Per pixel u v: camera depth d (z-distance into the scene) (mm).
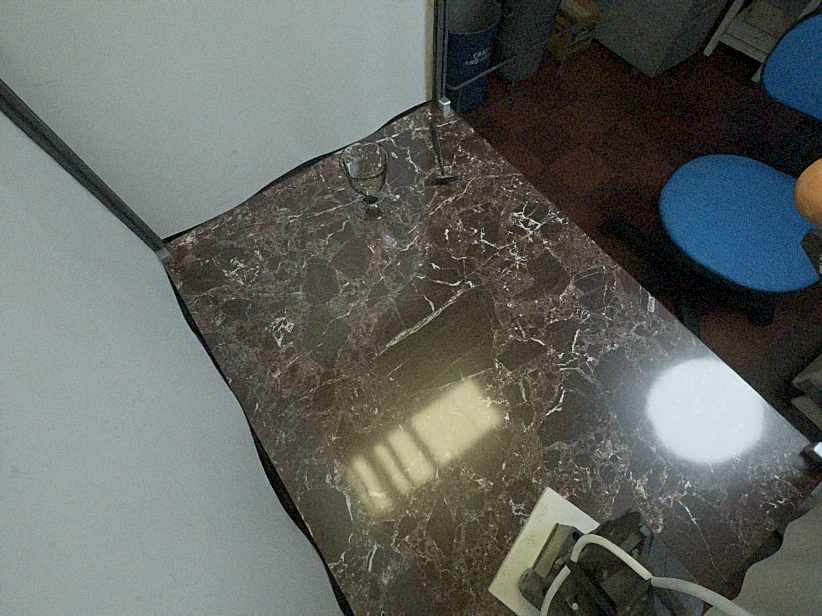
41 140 524
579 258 744
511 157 2022
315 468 611
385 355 679
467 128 876
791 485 589
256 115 708
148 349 456
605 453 611
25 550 195
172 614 243
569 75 2243
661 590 362
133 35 520
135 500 296
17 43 466
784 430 618
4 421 231
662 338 680
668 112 2118
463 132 871
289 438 629
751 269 1191
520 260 745
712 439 616
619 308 703
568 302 710
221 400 581
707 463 602
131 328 455
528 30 1972
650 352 671
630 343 678
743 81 2194
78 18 478
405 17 733
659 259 1624
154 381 421
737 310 1675
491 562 559
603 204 1898
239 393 659
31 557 195
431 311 708
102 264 513
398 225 781
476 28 2002
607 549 407
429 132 873
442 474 604
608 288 719
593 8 2149
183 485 372
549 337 685
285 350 686
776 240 1214
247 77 652
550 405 641
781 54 1133
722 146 2020
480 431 627
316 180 828
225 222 792
